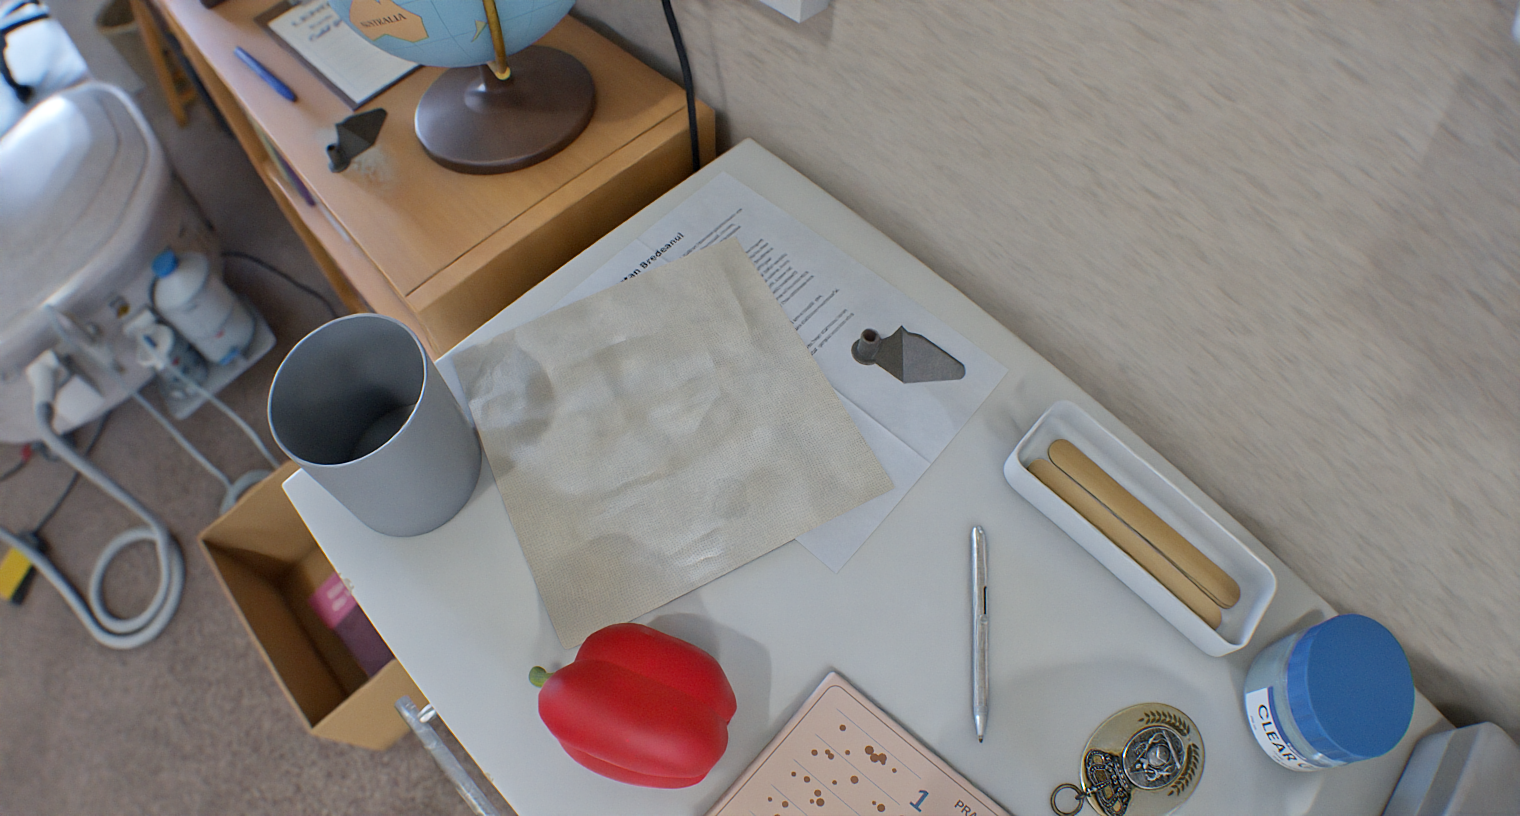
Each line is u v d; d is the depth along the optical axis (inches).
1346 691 13.13
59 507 50.75
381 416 18.85
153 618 46.73
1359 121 10.62
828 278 20.88
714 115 25.75
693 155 24.50
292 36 26.69
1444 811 11.95
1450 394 11.89
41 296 39.85
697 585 17.01
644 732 13.02
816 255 21.25
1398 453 13.59
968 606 16.76
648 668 13.72
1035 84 15.59
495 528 17.65
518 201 22.29
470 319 22.26
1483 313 10.54
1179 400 18.04
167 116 71.81
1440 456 12.74
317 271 60.90
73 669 44.94
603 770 13.73
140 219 43.16
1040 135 16.40
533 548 17.39
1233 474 17.97
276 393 14.97
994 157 17.89
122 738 42.98
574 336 20.00
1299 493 16.50
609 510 17.80
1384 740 12.59
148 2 55.98
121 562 48.86
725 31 22.28
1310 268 13.08
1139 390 18.96
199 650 46.16
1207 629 15.28
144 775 41.96
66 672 44.80
